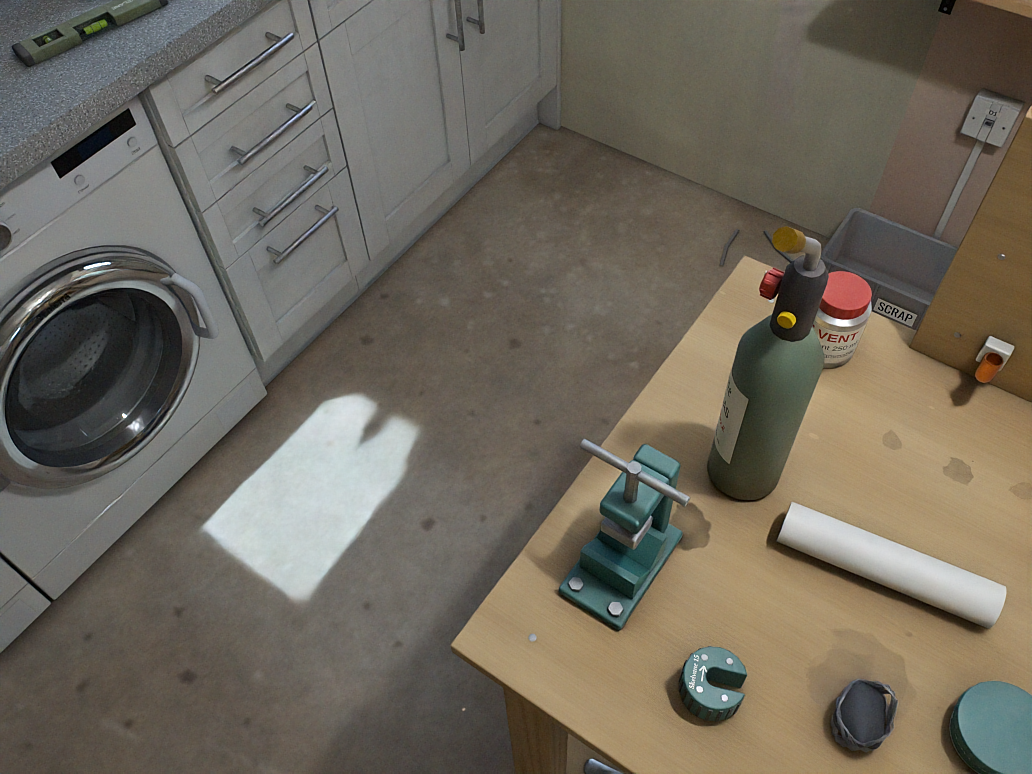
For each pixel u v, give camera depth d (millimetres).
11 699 1713
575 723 816
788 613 869
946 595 838
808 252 654
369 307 2245
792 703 820
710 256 2307
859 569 865
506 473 1962
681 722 814
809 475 954
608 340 2162
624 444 983
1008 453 962
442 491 1941
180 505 1941
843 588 881
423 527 1893
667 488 743
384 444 2014
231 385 1956
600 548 873
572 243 2349
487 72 2184
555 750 1085
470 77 2119
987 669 832
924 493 938
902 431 981
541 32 2289
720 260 2298
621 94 2406
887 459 962
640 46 2262
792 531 879
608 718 818
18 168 1242
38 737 1671
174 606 1810
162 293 1605
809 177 2238
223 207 1653
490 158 2497
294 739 1655
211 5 1403
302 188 1743
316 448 2013
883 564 855
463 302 2245
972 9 1746
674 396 1017
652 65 2281
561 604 881
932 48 1843
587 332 2178
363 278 2251
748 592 882
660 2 2141
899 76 1924
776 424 820
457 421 2043
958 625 857
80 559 1814
